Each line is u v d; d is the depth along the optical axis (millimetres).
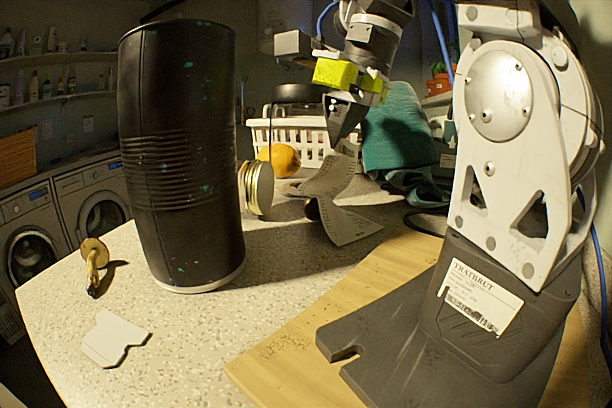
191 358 109
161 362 101
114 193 1247
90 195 1082
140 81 113
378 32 186
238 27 1455
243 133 1715
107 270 174
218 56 137
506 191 65
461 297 83
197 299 162
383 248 206
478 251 79
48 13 568
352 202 363
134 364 92
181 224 149
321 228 283
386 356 92
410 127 361
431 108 1042
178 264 156
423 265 176
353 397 78
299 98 311
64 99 1003
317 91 312
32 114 805
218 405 82
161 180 136
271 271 203
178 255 154
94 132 1461
